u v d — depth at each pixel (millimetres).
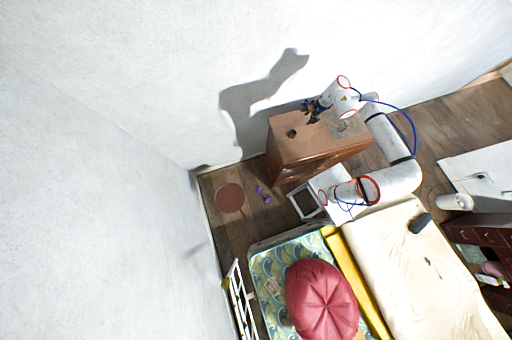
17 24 489
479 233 1754
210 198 2106
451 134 2515
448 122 2577
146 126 1055
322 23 822
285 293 1293
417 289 1308
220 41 732
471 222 1875
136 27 589
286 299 1233
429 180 2286
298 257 1477
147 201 1004
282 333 1315
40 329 411
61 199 554
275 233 2013
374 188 582
